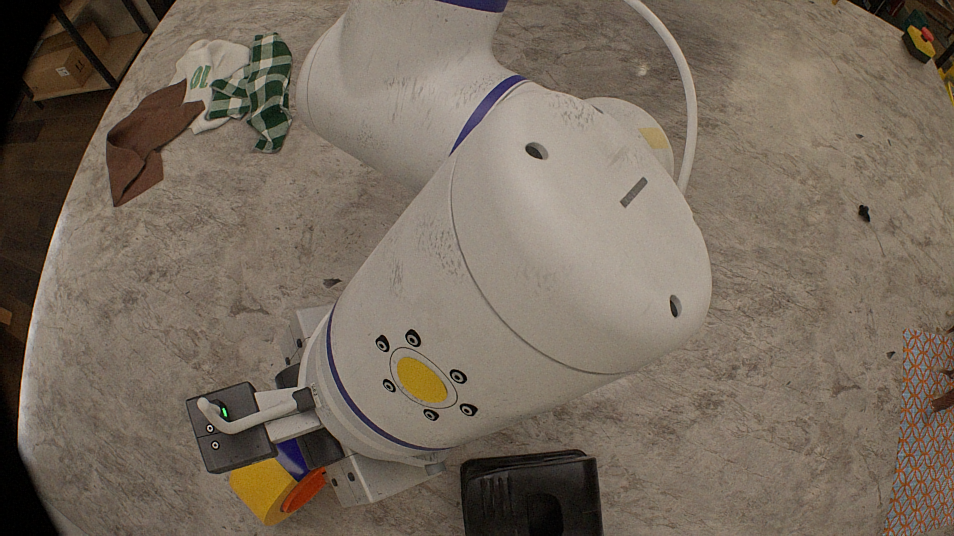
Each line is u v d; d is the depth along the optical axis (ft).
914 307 1.757
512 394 0.492
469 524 1.216
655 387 1.611
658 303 0.404
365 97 0.857
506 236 0.389
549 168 0.398
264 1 2.184
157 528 1.295
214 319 1.604
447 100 0.827
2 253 3.967
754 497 1.481
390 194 1.800
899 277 1.803
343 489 0.900
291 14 2.137
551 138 0.427
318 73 0.876
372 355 0.562
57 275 1.599
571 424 1.561
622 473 1.510
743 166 1.926
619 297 0.384
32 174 4.426
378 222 1.761
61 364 1.460
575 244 0.376
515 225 0.382
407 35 0.780
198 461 1.420
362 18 0.779
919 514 1.406
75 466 1.311
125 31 4.830
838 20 2.428
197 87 1.875
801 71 2.179
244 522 1.364
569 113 0.482
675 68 2.088
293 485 1.112
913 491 1.450
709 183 1.885
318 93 0.891
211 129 1.882
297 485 1.147
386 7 0.750
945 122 2.242
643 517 1.459
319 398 0.736
